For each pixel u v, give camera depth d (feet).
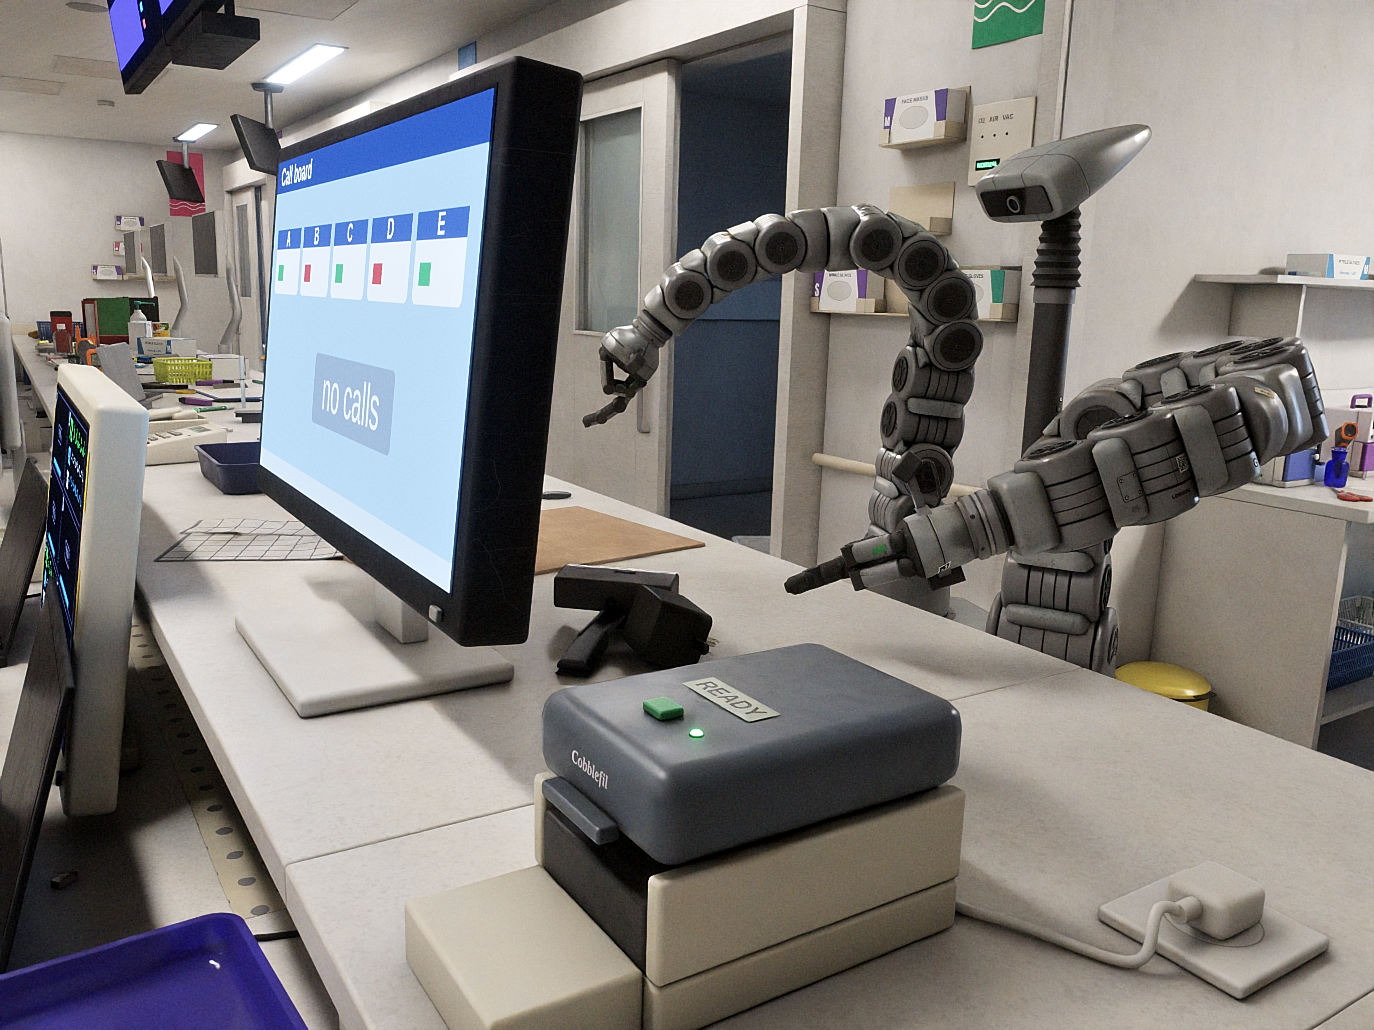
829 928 1.751
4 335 6.475
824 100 10.559
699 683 1.888
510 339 2.230
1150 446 3.046
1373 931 1.950
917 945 1.871
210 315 35.468
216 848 3.704
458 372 2.320
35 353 14.837
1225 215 10.080
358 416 2.914
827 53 10.477
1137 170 9.292
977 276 9.090
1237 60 9.758
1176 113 9.433
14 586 5.539
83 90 24.098
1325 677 9.339
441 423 2.398
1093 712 2.959
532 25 16.223
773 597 3.987
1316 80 10.474
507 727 2.745
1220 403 3.128
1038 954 1.855
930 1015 1.689
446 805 2.325
